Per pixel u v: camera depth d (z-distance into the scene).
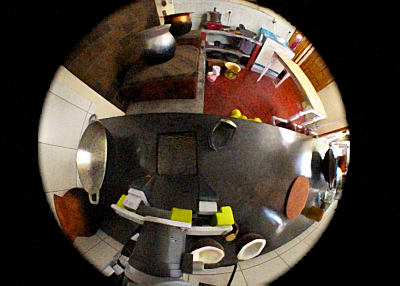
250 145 0.222
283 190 0.190
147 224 0.061
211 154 0.222
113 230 0.178
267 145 0.220
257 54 0.934
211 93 1.233
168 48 0.270
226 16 0.512
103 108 0.337
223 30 0.706
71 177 0.155
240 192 0.201
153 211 0.083
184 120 0.241
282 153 0.213
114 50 0.229
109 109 0.385
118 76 0.361
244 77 1.307
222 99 1.208
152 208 0.094
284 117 1.136
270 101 1.199
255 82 1.284
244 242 0.131
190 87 0.411
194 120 0.240
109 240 0.148
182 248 0.051
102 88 0.282
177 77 0.346
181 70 0.323
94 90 0.237
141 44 0.216
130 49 0.336
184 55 0.351
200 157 0.222
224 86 1.258
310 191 0.169
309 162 0.195
